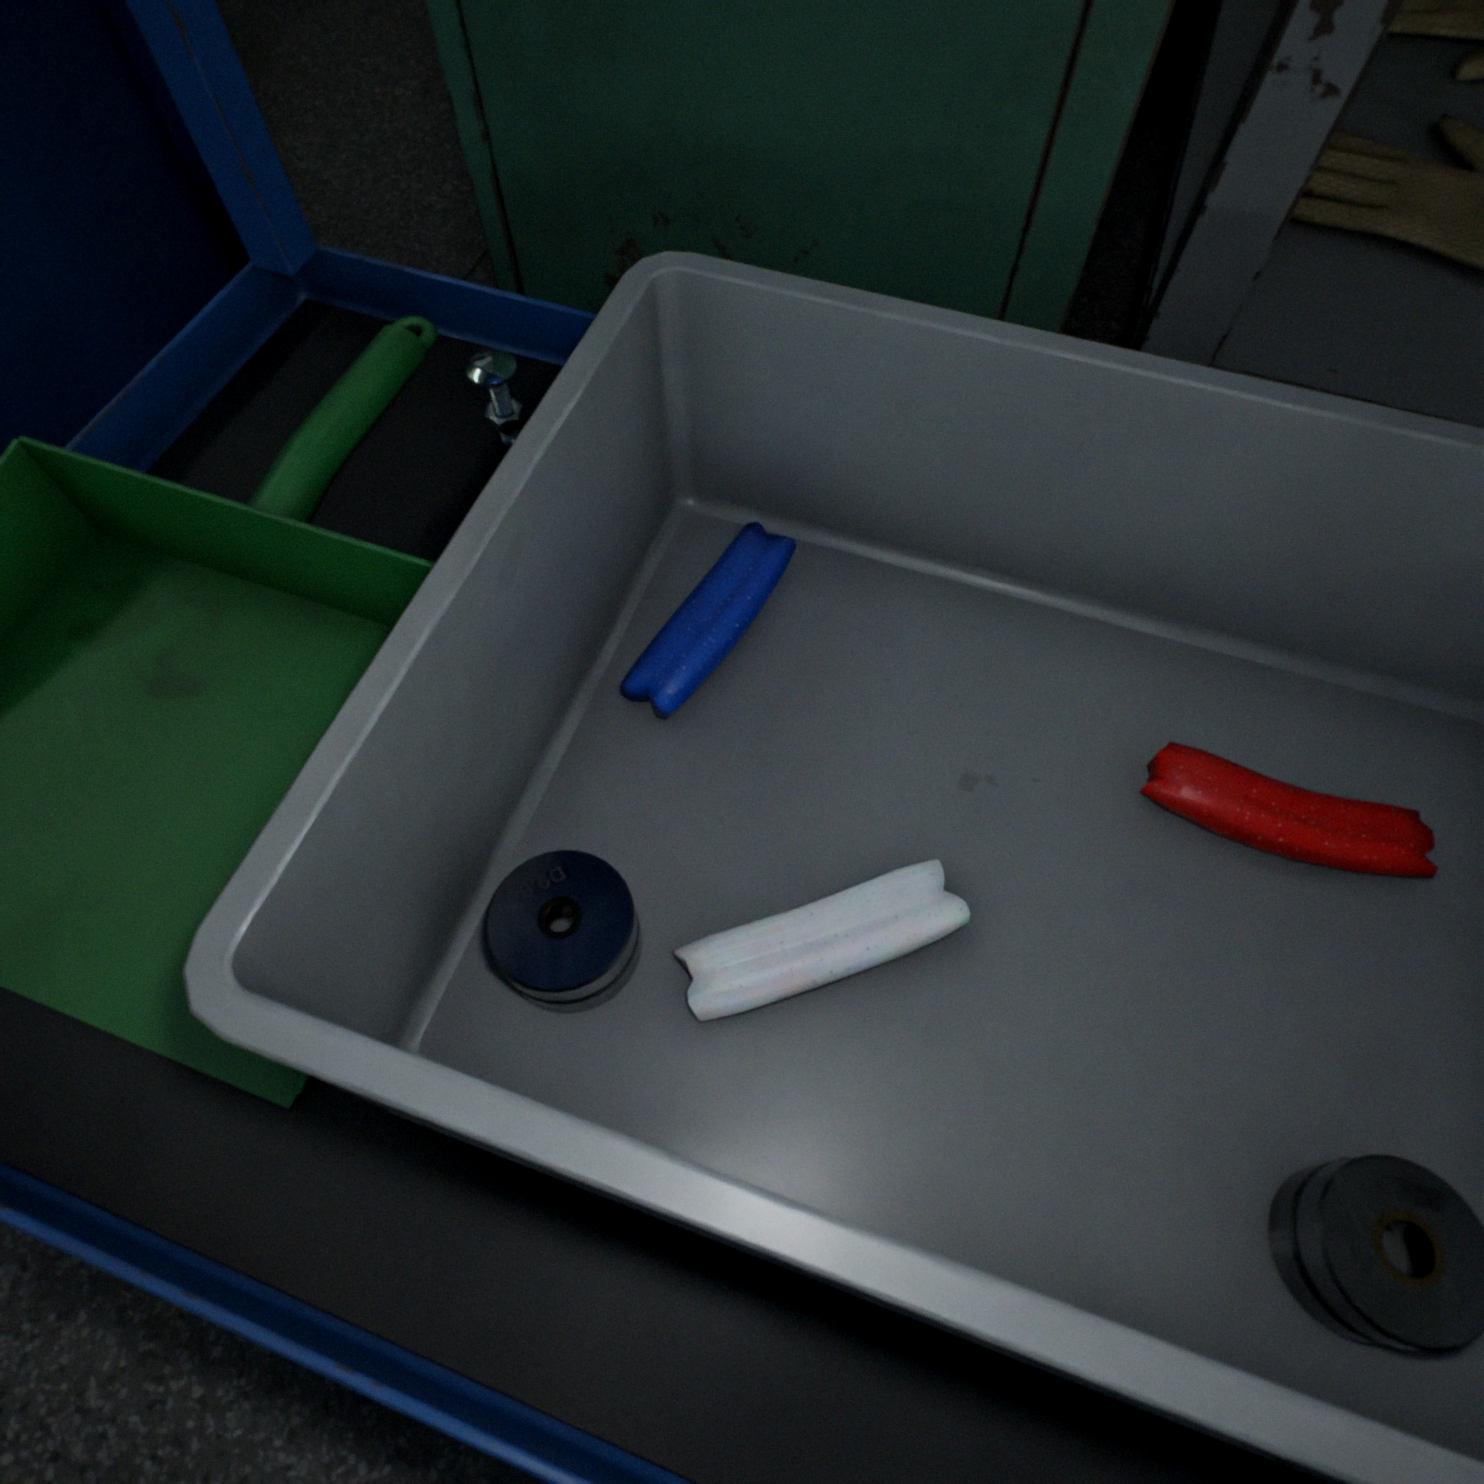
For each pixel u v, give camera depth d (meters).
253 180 0.449
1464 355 0.556
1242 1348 0.282
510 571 0.300
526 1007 0.330
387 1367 0.280
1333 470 0.323
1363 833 0.349
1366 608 0.367
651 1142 0.309
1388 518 0.331
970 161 0.409
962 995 0.333
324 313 0.527
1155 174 0.956
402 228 0.906
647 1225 0.307
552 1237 0.306
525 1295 0.298
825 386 0.364
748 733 0.385
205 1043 0.333
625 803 0.369
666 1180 0.196
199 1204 0.310
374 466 0.471
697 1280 0.300
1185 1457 0.278
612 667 0.400
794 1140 0.310
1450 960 0.340
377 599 0.402
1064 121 0.384
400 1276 0.300
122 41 0.693
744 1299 0.297
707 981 0.319
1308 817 0.349
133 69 0.706
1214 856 0.359
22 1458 0.444
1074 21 0.355
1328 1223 0.271
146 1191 0.311
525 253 0.533
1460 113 0.684
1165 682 0.398
